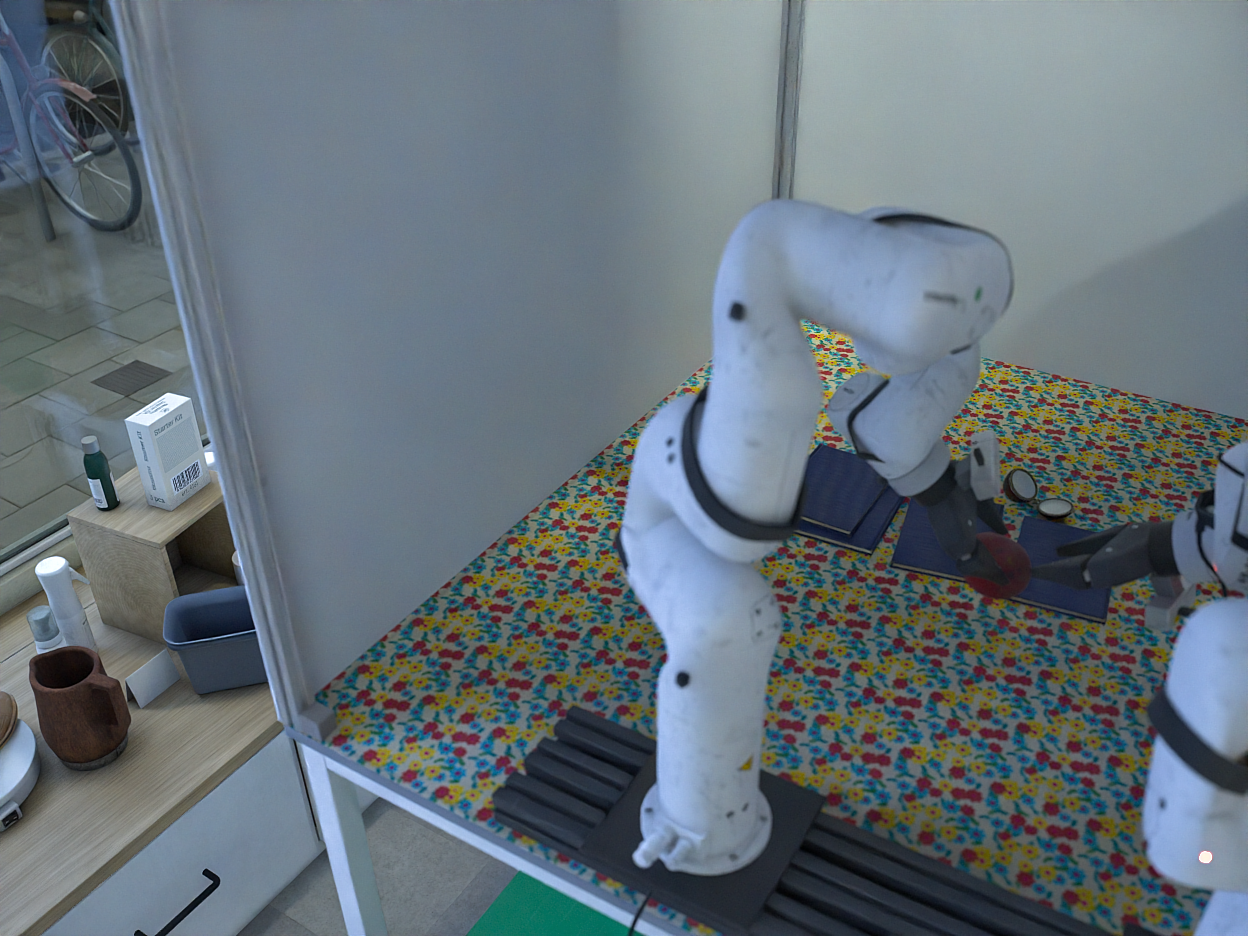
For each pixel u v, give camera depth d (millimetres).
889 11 1822
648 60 1562
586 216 1535
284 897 2112
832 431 1805
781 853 1058
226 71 966
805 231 816
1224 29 1583
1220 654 694
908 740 1240
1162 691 755
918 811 1156
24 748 1766
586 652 1368
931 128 1877
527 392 1528
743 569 922
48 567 1910
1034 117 1781
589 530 1582
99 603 2070
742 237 823
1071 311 1897
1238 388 1809
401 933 2047
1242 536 955
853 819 1148
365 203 1160
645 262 1715
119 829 1690
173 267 976
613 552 1538
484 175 1318
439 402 1364
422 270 1269
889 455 1128
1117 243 1805
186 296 984
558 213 1474
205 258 974
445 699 1301
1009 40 1746
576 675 1334
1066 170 1794
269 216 1054
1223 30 1584
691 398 938
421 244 1255
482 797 1178
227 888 1895
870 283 787
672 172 1710
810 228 815
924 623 1407
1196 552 1115
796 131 2002
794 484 859
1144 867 1090
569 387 1621
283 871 2017
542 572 1502
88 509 1980
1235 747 695
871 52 1869
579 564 1516
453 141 1253
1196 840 711
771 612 907
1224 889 731
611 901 1084
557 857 1112
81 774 1783
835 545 1545
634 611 1433
